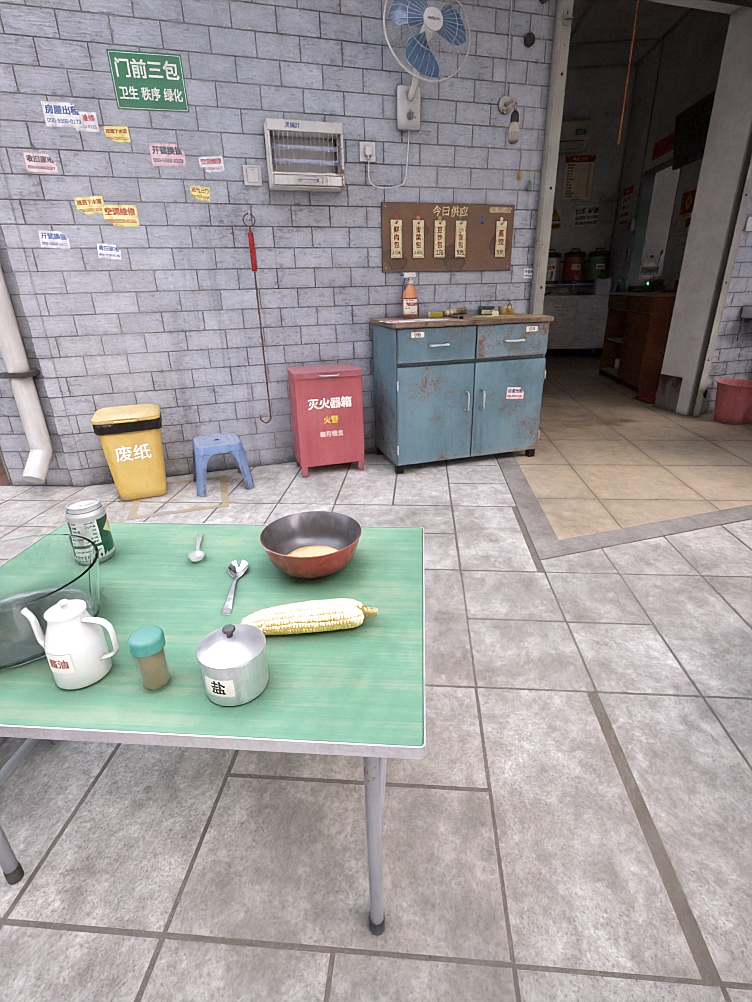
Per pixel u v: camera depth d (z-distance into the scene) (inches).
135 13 83.08
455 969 30.45
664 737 45.51
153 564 37.14
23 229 88.93
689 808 39.37
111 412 94.60
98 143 87.71
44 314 94.38
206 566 36.71
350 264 107.30
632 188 235.20
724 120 129.20
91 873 35.93
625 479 104.29
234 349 106.57
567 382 204.91
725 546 77.48
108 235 92.90
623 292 193.26
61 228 90.47
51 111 84.34
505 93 103.90
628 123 239.93
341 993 29.53
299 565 32.31
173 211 94.53
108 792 41.71
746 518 86.22
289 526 37.60
